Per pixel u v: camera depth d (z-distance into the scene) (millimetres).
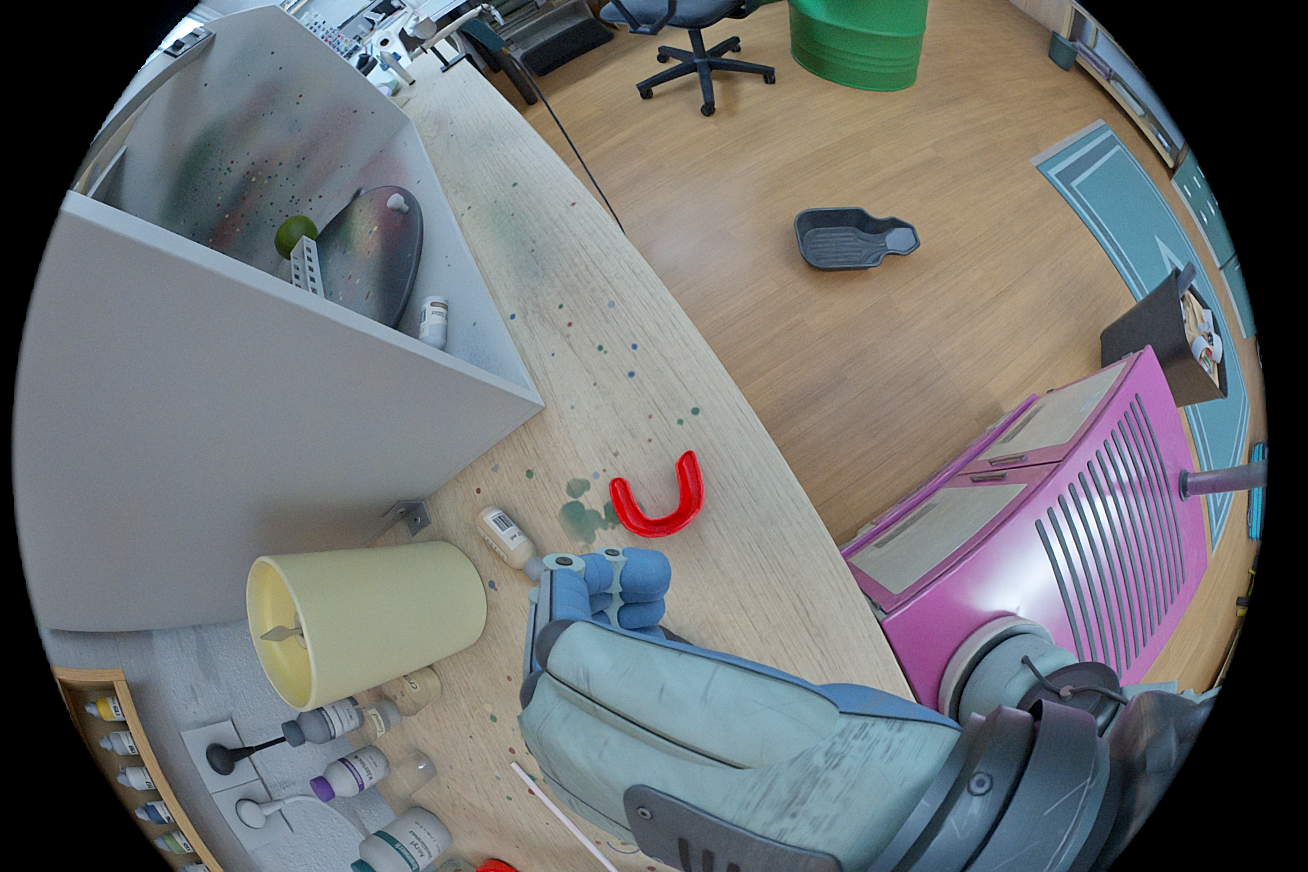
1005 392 906
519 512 318
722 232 1196
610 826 66
